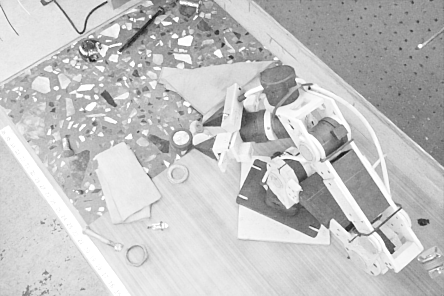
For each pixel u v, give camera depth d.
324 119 0.705
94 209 1.034
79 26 1.276
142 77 1.201
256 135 0.776
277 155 0.923
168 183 1.067
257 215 1.019
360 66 0.940
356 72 0.963
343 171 0.693
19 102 1.159
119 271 0.973
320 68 1.110
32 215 1.946
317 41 1.007
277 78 0.709
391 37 0.820
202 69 1.185
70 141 1.112
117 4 1.297
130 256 0.988
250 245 1.004
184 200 1.048
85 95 1.172
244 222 1.011
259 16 1.191
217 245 1.002
